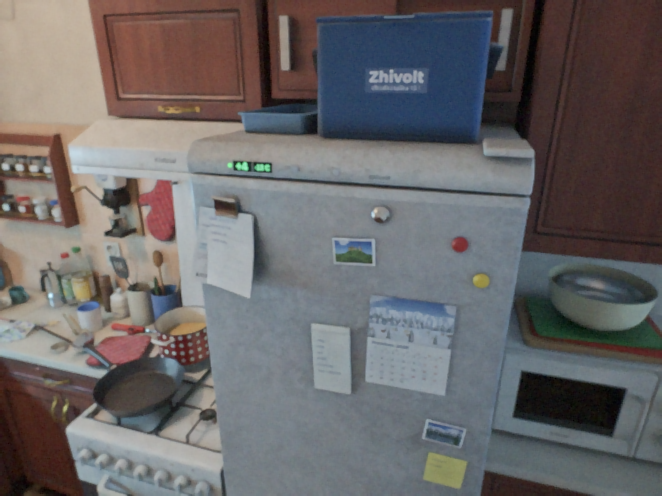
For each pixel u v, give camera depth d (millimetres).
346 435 928
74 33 1589
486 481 1169
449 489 908
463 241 709
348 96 813
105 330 1797
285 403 949
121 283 1944
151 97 1235
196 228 871
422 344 801
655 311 1341
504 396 1168
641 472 1097
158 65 1198
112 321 1862
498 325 756
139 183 1728
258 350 923
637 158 929
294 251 810
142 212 1774
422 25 740
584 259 1348
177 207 1637
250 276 814
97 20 1197
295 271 825
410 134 806
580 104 925
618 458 1137
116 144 1147
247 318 903
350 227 760
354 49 783
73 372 1630
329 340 846
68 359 1614
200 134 1130
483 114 1290
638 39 859
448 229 716
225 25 1107
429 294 765
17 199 1877
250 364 944
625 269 1324
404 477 926
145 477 1206
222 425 1046
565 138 955
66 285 1931
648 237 976
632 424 1092
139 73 1223
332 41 789
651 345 1091
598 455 1146
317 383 892
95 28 1208
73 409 1710
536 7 1054
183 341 1473
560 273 1268
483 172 682
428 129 794
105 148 1146
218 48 1133
